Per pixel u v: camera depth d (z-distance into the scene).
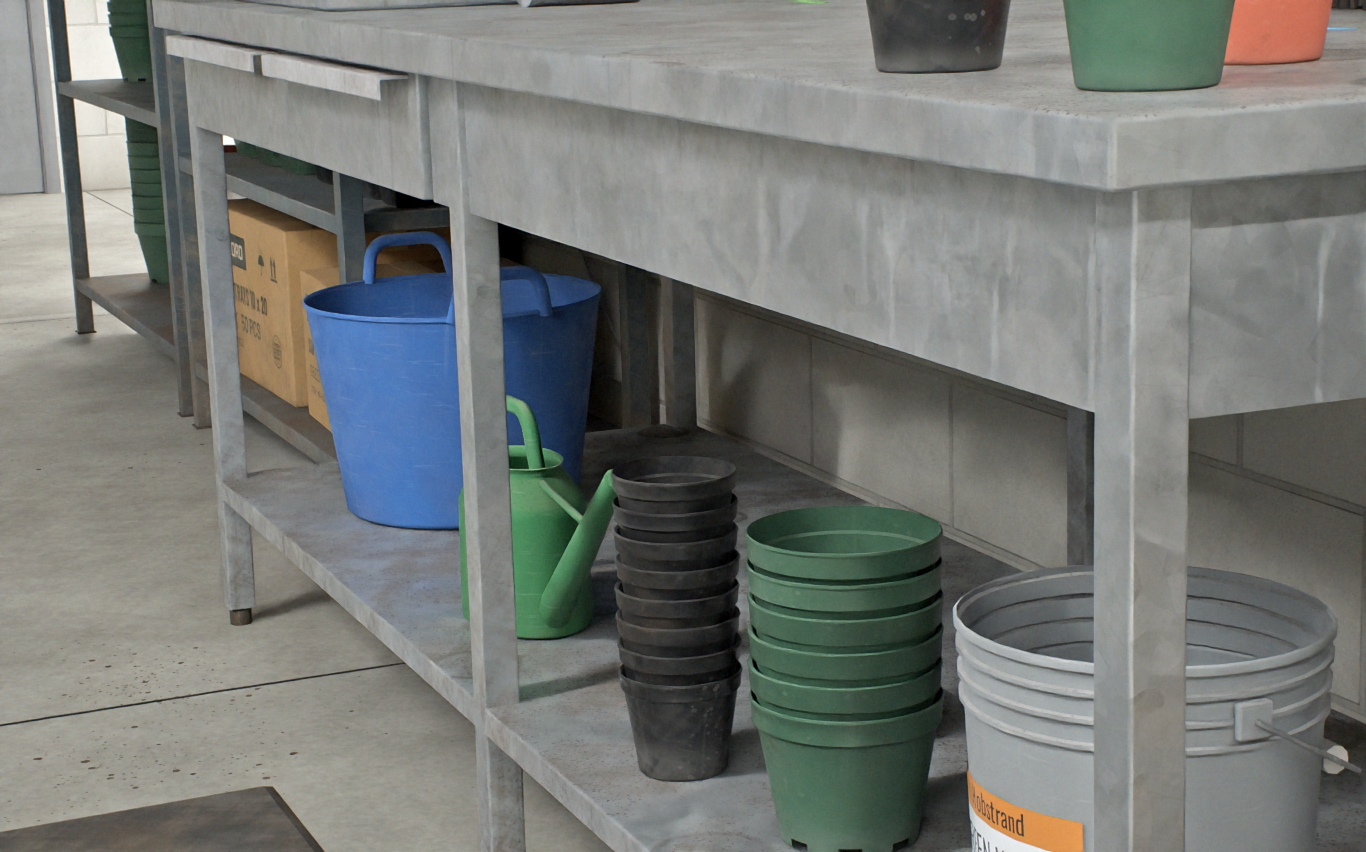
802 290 1.736
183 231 4.904
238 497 3.459
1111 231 1.351
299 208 4.056
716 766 2.289
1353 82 1.433
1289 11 1.581
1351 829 2.130
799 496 3.349
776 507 3.292
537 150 2.206
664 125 1.932
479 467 2.455
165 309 5.610
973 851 1.754
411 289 3.485
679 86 1.795
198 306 4.942
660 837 2.150
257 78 3.079
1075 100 1.389
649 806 2.223
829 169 1.677
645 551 2.225
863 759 2.050
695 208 1.894
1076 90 1.456
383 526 3.258
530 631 2.725
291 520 3.306
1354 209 1.395
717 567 2.234
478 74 2.207
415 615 2.844
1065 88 1.473
